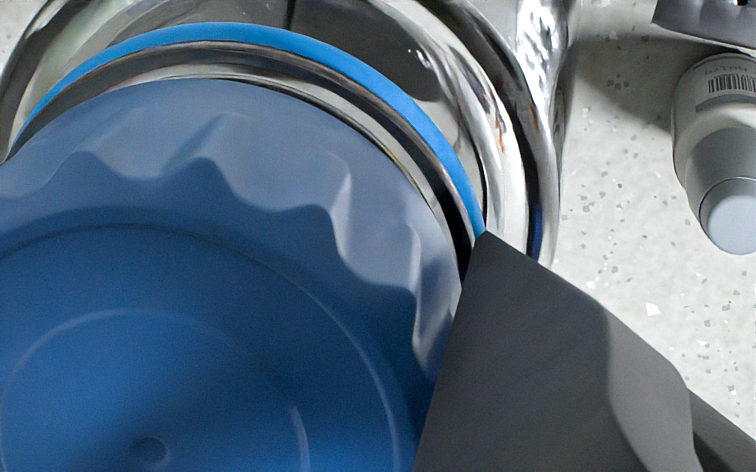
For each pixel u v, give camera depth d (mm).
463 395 134
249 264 152
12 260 155
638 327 344
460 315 158
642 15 318
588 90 325
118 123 161
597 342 118
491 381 131
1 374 160
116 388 159
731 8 303
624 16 318
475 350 143
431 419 136
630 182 331
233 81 174
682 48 319
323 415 157
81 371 158
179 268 153
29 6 332
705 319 341
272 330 155
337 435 158
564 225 337
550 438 109
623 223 335
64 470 163
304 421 158
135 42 185
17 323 158
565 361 120
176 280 154
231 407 158
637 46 320
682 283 339
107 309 156
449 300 172
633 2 317
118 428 160
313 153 165
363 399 156
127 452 161
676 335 343
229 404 158
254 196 153
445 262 174
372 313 153
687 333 343
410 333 155
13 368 160
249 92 172
